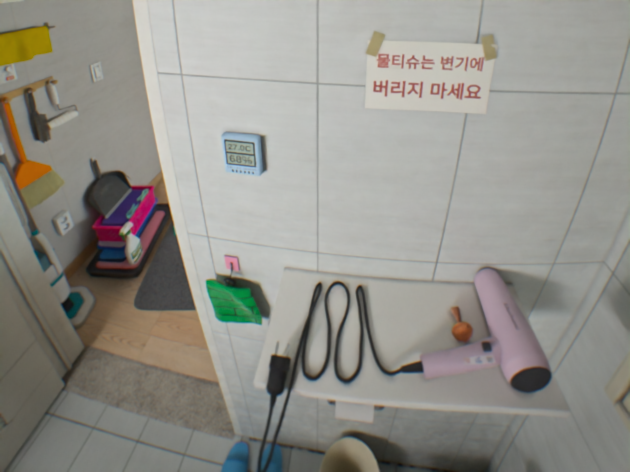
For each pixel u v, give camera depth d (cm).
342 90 44.2
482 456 69.2
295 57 43.8
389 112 44.1
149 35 46.1
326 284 51.5
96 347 104.5
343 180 48.1
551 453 49.5
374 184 47.6
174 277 140.6
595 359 43.4
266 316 60.3
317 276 53.1
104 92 166.1
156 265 146.4
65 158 139.2
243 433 81.3
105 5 165.8
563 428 47.4
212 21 44.1
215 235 55.3
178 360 104.0
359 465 70.5
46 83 129.3
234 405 75.7
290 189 49.9
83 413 84.0
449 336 41.5
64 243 134.5
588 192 43.4
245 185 51.0
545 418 52.2
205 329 65.0
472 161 44.4
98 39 161.4
